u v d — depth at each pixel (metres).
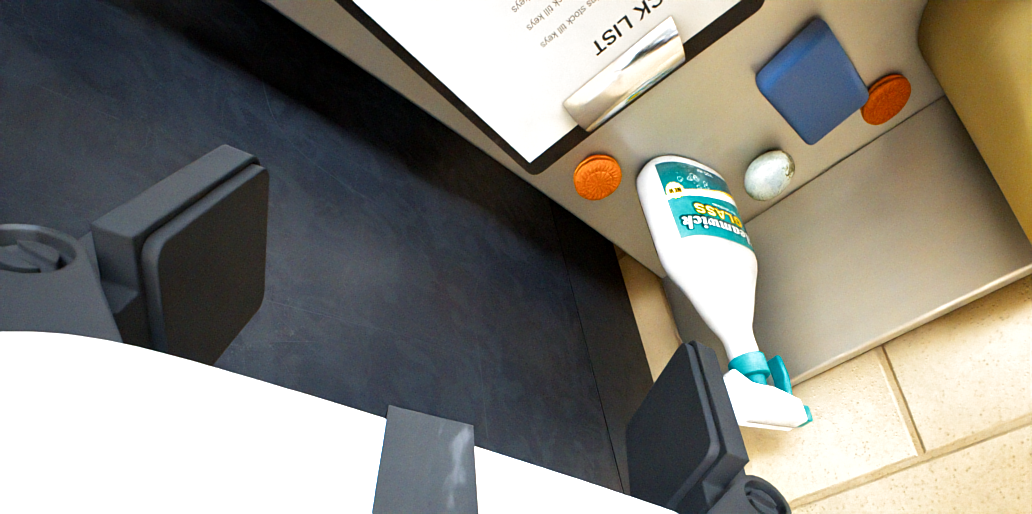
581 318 0.588
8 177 0.214
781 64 0.390
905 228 0.481
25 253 0.057
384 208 0.402
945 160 0.460
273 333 0.297
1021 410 0.438
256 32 0.353
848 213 0.514
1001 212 0.432
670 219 0.453
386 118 0.438
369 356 0.347
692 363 0.113
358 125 0.408
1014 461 0.440
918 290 0.473
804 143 0.490
